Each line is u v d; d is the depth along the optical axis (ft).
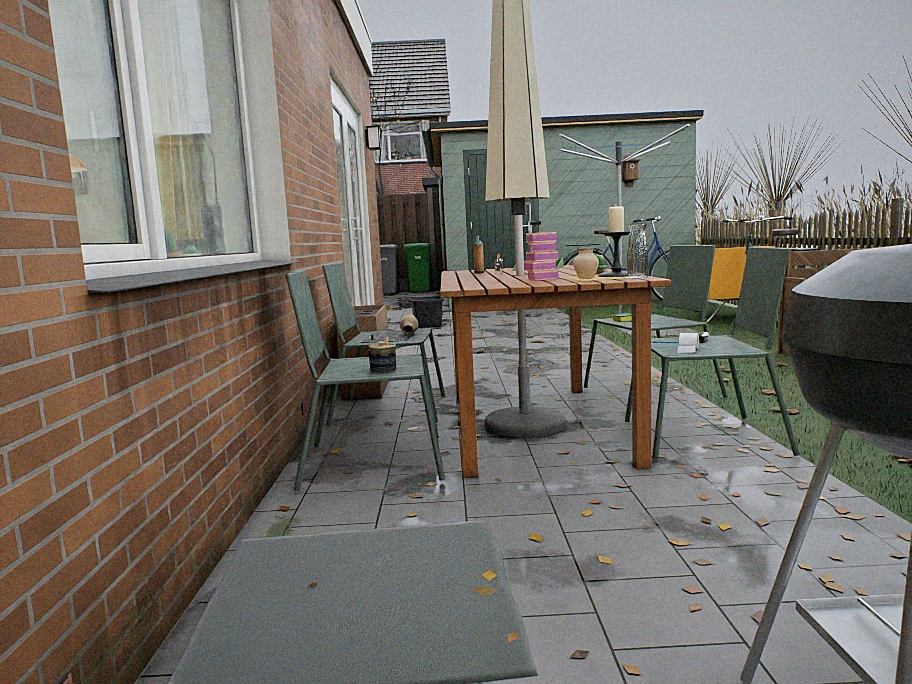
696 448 9.176
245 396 7.599
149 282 5.170
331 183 14.342
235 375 7.283
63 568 3.945
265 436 8.324
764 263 9.088
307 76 12.260
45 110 3.999
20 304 3.672
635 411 8.403
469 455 8.417
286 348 9.630
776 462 8.488
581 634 5.052
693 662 4.663
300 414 10.304
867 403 3.070
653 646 4.864
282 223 10.104
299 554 6.586
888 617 3.959
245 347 7.692
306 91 12.092
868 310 2.974
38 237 3.866
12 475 3.533
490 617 5.330
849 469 8.127
